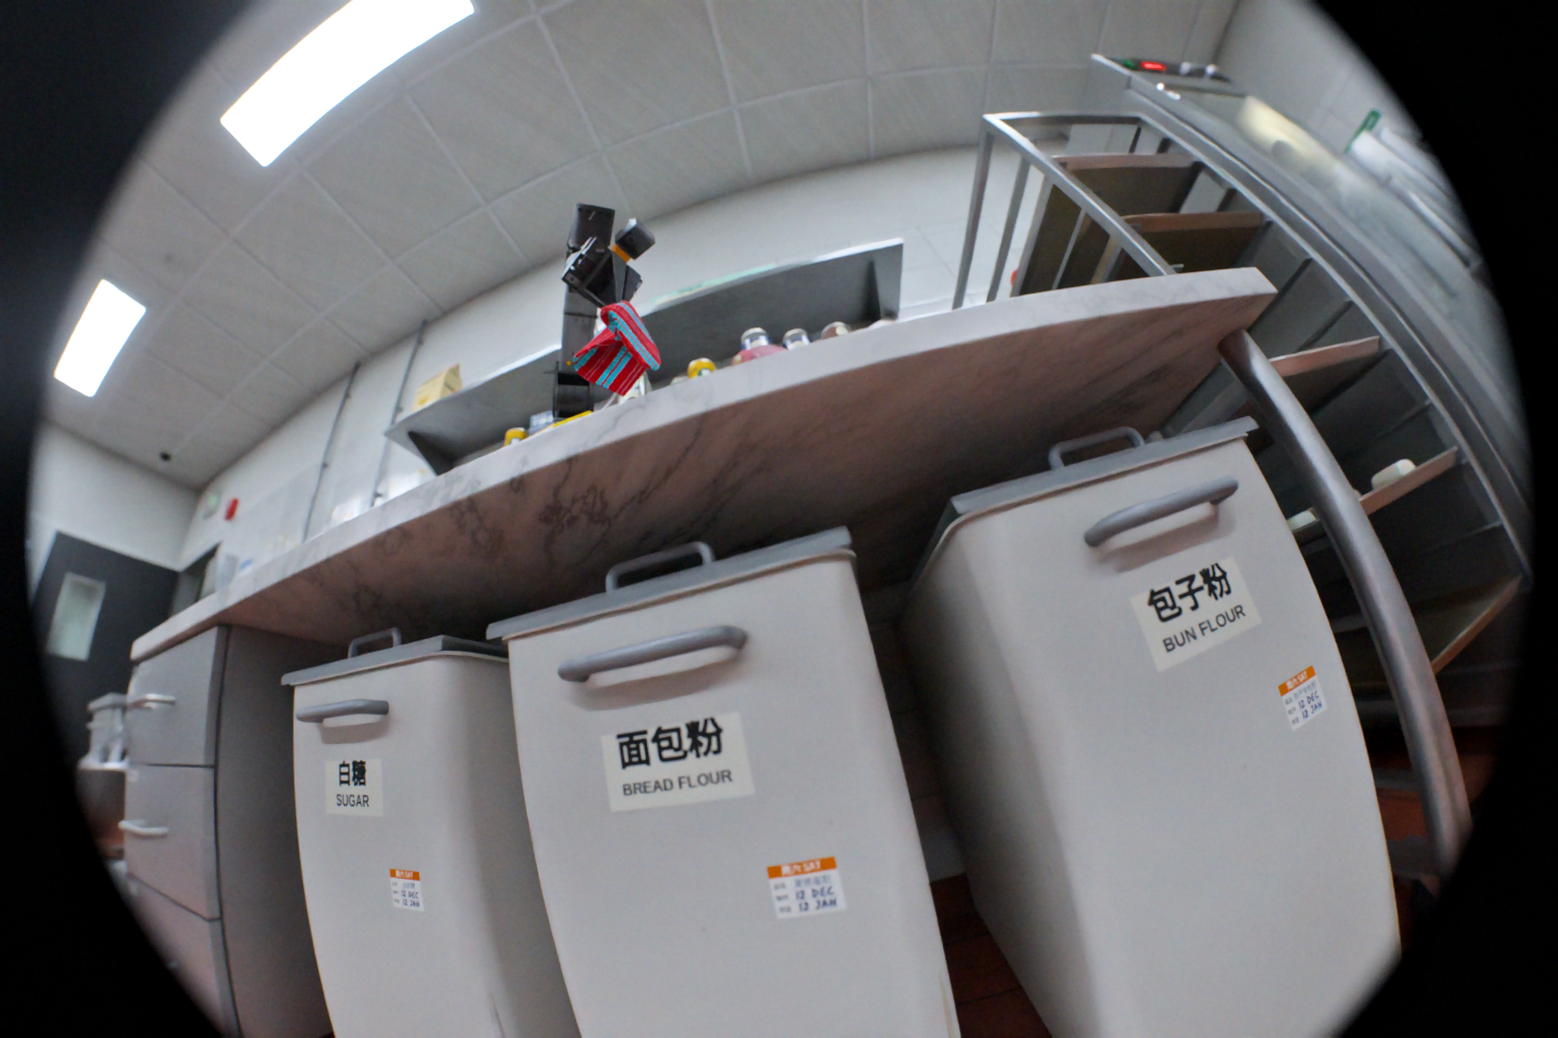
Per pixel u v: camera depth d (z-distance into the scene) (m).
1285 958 0.158
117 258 0.801
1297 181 0.456
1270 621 0.254
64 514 1.142
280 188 1.066
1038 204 0.707
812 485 0.472
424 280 1.780
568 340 0.709
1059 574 0.301
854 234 1.584
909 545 0.763
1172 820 0.225
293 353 1.771
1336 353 0.388
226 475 2.160
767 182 1.869
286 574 0.366
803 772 0.285
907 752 0.923
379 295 1.739
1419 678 0.184
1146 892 0.210
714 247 1.699
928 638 0.562
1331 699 0.220
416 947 0.268
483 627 0.675
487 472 0.345
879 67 1.394
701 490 0.429
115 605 1.379
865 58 1.352
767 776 0.289
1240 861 0.200
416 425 1.284
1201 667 0.257
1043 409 0.420
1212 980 0.171
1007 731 0.332
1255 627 0.256
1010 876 0.391
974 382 0.356
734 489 0.442
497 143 1.347
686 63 1.276
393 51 0.850
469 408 1.302
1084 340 0.323
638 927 0.263
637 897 0.272
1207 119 0.559
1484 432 0.270
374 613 0.516
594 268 0.510
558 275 1.863
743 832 0.278
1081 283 0.899
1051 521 0.315
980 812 0.480
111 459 1.500
